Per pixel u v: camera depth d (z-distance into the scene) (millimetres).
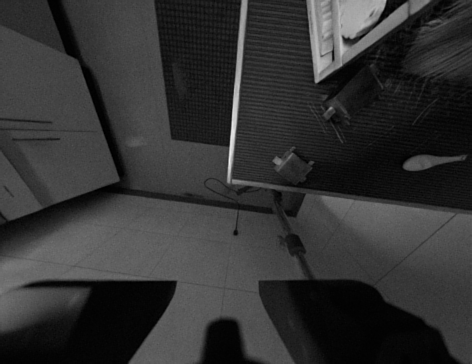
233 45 722
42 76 609
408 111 181
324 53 149
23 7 563
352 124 193
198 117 907
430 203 244
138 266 586
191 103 870
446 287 304
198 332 415
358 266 524
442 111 178
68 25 734
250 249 749
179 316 446
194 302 487
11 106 539
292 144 213
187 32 711
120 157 1098
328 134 202
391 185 233
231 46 725
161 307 75
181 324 428
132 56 780
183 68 786
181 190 1210
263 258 703
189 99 860
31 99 587
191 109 887
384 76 166
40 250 598
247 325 445
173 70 793
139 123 959
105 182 968
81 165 808
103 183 955
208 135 958
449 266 304
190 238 773
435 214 337
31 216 783
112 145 1040
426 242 346
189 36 718
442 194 234
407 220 392
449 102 173
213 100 853
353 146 208
